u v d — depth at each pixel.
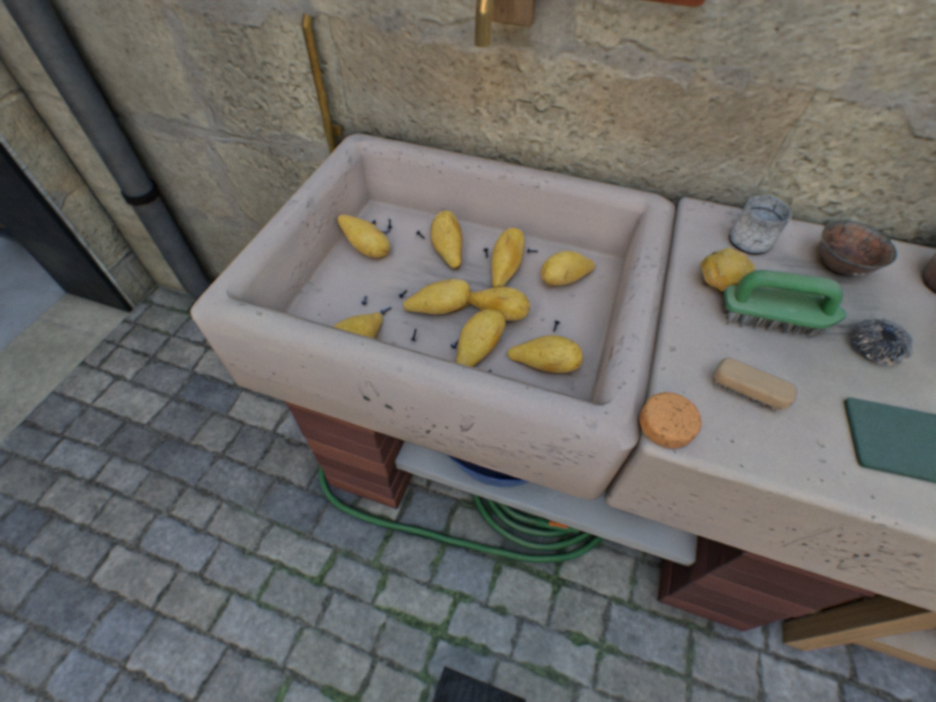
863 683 1.134
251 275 0.786
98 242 1.601
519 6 0.703
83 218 1.534
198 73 1.054
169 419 1.529
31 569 1.268
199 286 1.631
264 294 0.822
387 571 1.276
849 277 0.774
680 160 0.855
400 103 0.951
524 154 0.947
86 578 1.260
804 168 0.801
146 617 1.205
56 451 1.464
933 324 0.718
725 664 1.152
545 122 0.884
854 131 0.737
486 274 0.957
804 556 0.669
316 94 0.965
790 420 0.623
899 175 0.762
